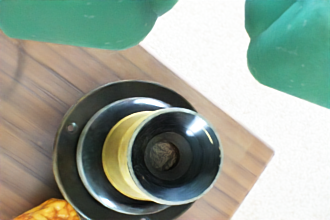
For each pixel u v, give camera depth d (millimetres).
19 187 364
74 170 362
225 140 430
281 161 1645
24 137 366
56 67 376
